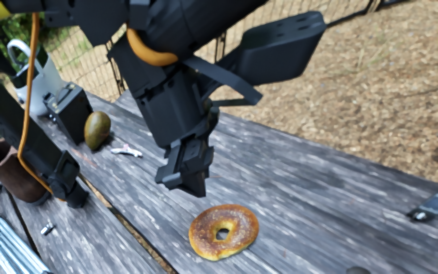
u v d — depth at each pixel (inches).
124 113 22.66
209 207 14.49
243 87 6.09
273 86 45.05
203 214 13.52
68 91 21.82
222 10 4.82
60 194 18.35
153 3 5.48
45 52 25.87
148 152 19.02
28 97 11.09
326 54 41.84
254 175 13.74
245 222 12.09
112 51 6.79
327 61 41.27
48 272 14.89
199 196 10.50
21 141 13.16
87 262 18.06
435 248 16.31
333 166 21.36
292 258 11.28
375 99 35.18
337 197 20.36
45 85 27.02
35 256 17.95
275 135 25.30
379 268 9.60
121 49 6.49
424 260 9.04
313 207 11.61
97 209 19.70
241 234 12.05
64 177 16.38
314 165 22.22
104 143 22.54
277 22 5.89
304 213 11.71
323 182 21.32
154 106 7.48
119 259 16.60
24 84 26.60
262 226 12.50
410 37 35.81
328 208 11.28
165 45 5.82
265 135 25.90
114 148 21.46
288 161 23.60
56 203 23.08
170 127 7.89
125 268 16.06
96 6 5.42
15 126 12.95
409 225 17.40
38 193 22.54
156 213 16.40
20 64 26.23
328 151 22.03
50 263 20.27
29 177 20.97
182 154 8.26
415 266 9.10
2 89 11.99
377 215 18.55
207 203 14.66
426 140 30.41
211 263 13.19
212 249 12.68
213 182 14.96
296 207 12.00
